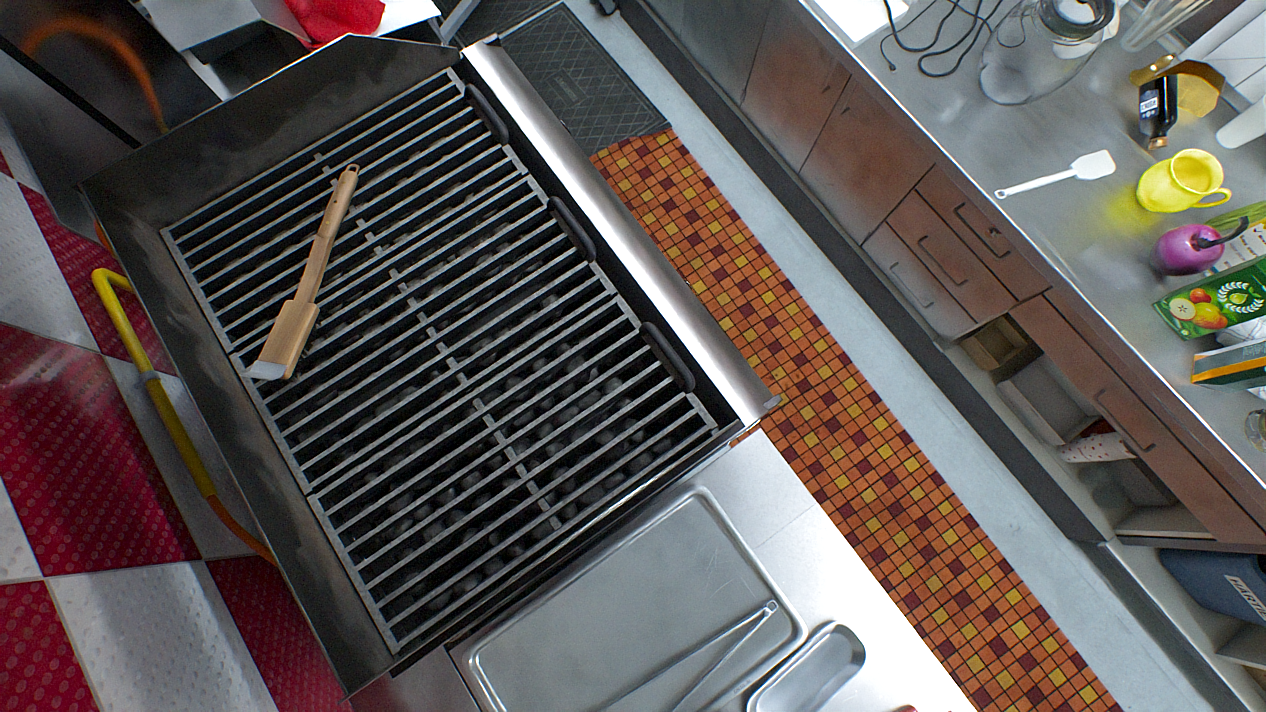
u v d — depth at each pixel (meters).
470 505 0.981
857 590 1.025
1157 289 1.167
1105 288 1.169
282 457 0.833
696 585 1.030
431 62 0.966
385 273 0.904
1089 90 1.280
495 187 0.923
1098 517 1.663
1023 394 1.709
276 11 1.164
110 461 0.831
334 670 0.638
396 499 0.823
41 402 0.782
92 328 0.980
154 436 0.953
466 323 0.877
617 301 0.879
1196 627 1.591
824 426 1.883
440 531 0.885
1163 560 1.619
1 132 1.094
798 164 1.888
